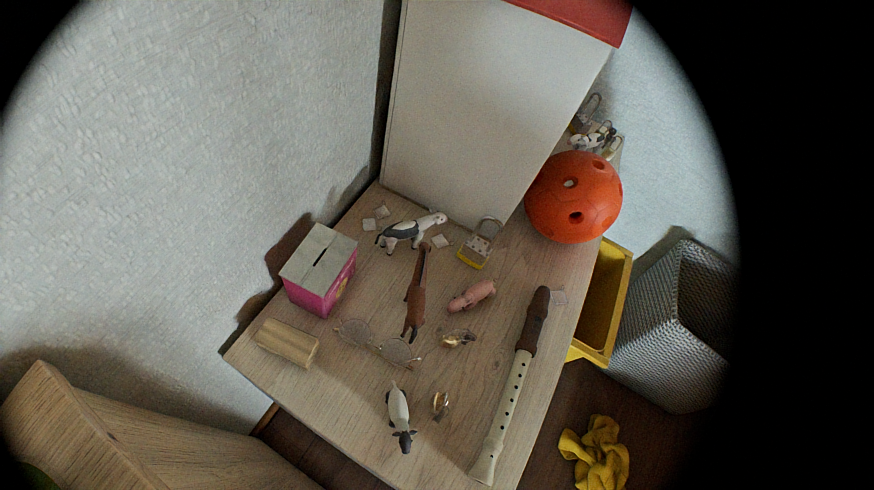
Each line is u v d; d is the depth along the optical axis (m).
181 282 0.352
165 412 0.450
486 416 0.457
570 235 0.525
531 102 0.381
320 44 0.342
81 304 0.253
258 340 0.459
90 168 0.208
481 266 0.559
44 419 0.200
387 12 0.414
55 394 0.209
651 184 0.834
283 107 0.349
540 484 0.870
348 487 0.864
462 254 0.567
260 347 0.483
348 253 0.473
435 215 0.534
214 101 0.270
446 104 0.449
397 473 0.420
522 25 0.324
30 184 0.177
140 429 0.302
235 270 0.431
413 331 0.448
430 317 0.526
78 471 0.187
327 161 0.492
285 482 0.579
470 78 0.402
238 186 0.354
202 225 0.336
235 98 0.287
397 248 0.587
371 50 0.433
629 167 0.842
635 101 0.717
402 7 0.379
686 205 0.805
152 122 0.232
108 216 0.239
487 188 0.515
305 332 0.468
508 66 0.365
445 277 0.562
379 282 0.553
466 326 0.521
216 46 0.242
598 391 0.998
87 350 0.280
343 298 0.538
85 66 0.171
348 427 0.446
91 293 0.257
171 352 0.397
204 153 0.291
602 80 0.732
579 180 0.483
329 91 0.404
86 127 0.192
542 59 0.338
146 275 0.303
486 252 0.540
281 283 0.571
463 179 0.529
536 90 0.367
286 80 0.330
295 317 0.520
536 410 0.461
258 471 0.512
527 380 0.482
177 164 0.272
